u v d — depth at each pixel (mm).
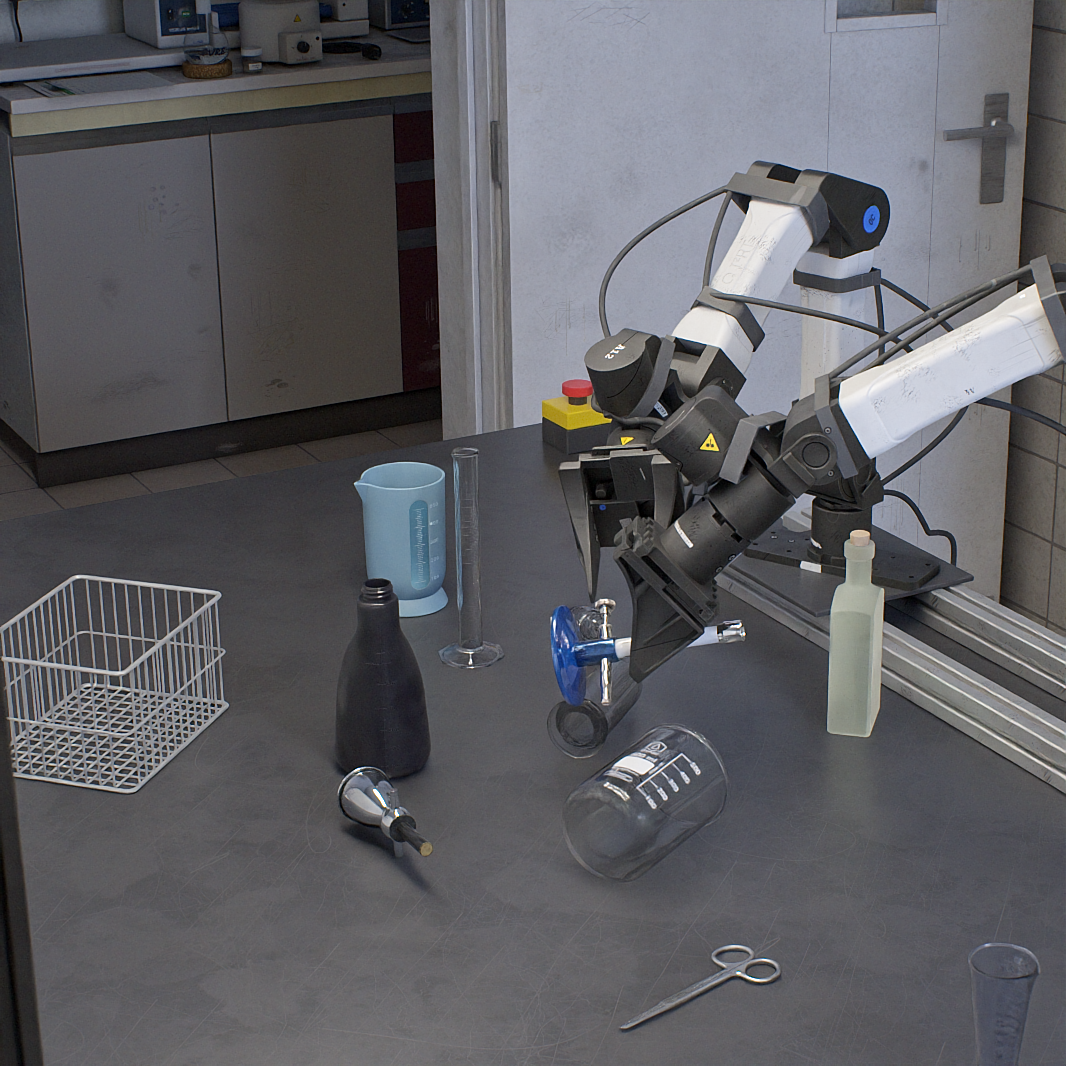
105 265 5251
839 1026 1735
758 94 3733
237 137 5306
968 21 3804
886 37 3769
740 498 1948
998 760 2140
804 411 1932
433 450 2985
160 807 2079
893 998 1769
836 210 2250
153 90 5149
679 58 3672
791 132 3772
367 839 2017
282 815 2061
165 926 1885
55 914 1906
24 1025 798
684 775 1949
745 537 1960
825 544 2441
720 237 3795
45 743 2204
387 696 2082
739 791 2090
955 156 3877
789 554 2472
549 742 2189
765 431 1968
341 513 2774
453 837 2018
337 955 1840
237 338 5455
